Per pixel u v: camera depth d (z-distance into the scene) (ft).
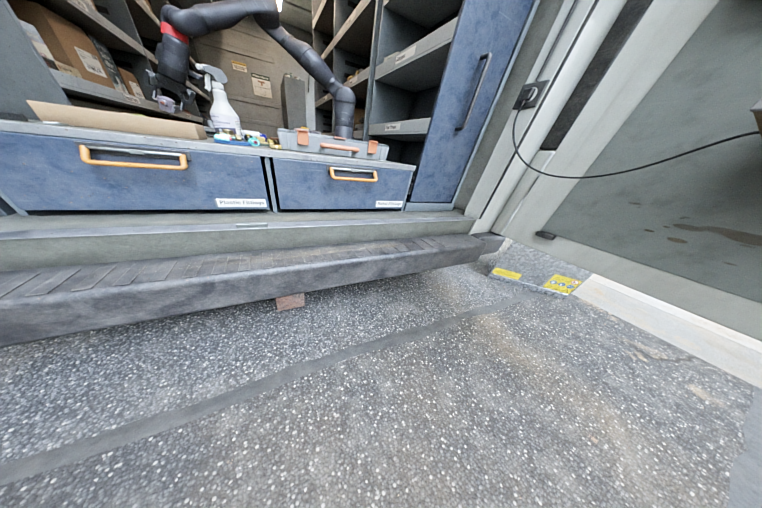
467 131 2.583
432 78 2.890
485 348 2.757
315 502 1.396
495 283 4.350
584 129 2.062
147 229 1.520
